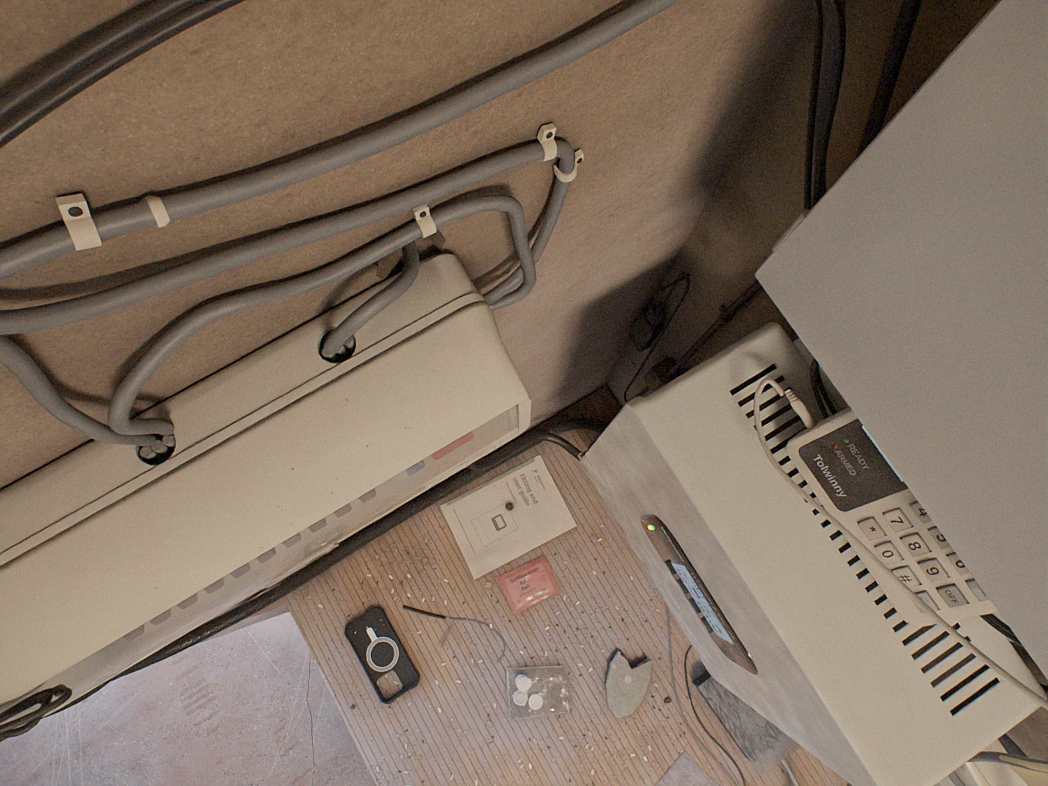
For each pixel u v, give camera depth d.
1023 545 0.300
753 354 0.507
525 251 0.361
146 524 0.317
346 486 0.342
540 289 0.510
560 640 1.119
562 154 0.314
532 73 0.243
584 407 1.211
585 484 1.179
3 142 0.152
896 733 0.447
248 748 1.897
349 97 0.218
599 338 0.810
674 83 0.334
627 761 1.077
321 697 1.928
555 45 0.253
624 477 0.672
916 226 0.258
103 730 1.904
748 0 0.302
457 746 1.081
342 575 1.138
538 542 1.151
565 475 1.182
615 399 1.229
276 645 1.961
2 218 0.187
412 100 0.235
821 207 0.302
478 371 0.342
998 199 0.220
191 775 1.880
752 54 0.354
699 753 1.081
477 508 1.165
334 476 0.335
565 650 1.115
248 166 0.220
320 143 0.230
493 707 1.095
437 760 1.076
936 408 0.304
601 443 0.688
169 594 0.331
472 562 1.142
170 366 0.308
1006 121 0.204
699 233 0.598
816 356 0.373
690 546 0.564
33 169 0.178
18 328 0.205
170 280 0.233
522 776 1.071
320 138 0.228
